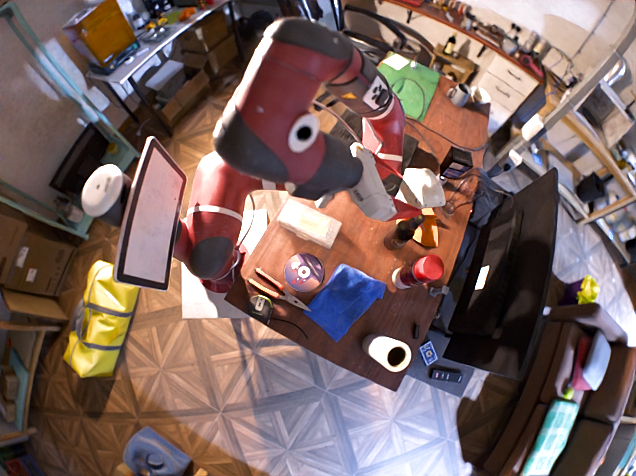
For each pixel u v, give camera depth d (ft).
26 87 2.513
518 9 2.896
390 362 1.790
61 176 4.048
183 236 1.637
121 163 5.259
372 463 3.924
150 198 1.260
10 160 2.967
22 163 3.342
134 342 4.547
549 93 3.286
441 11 3.826
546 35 2.935
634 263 4.106
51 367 4.211
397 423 4.161
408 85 3.219
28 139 3.241
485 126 3.075
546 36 2.958
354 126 2.778
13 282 3.182
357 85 1.010
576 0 1.448
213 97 6.201
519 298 1.915
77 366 3.355
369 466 3.906
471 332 2.310
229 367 4.484
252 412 4.250
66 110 3.898
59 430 3.697
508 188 5.502
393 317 2.410
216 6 4.192
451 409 4.183
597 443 1.671
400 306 2.437
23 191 3.655
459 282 3.269
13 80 2.079
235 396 4.331
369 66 0.974
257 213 3.012
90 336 3.618
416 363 2.997
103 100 4.787
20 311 3.014
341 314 2.410
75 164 4.309
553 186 1.908
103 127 5.102
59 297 4.735
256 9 6.658
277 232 2.633
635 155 2.667
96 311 3.811
